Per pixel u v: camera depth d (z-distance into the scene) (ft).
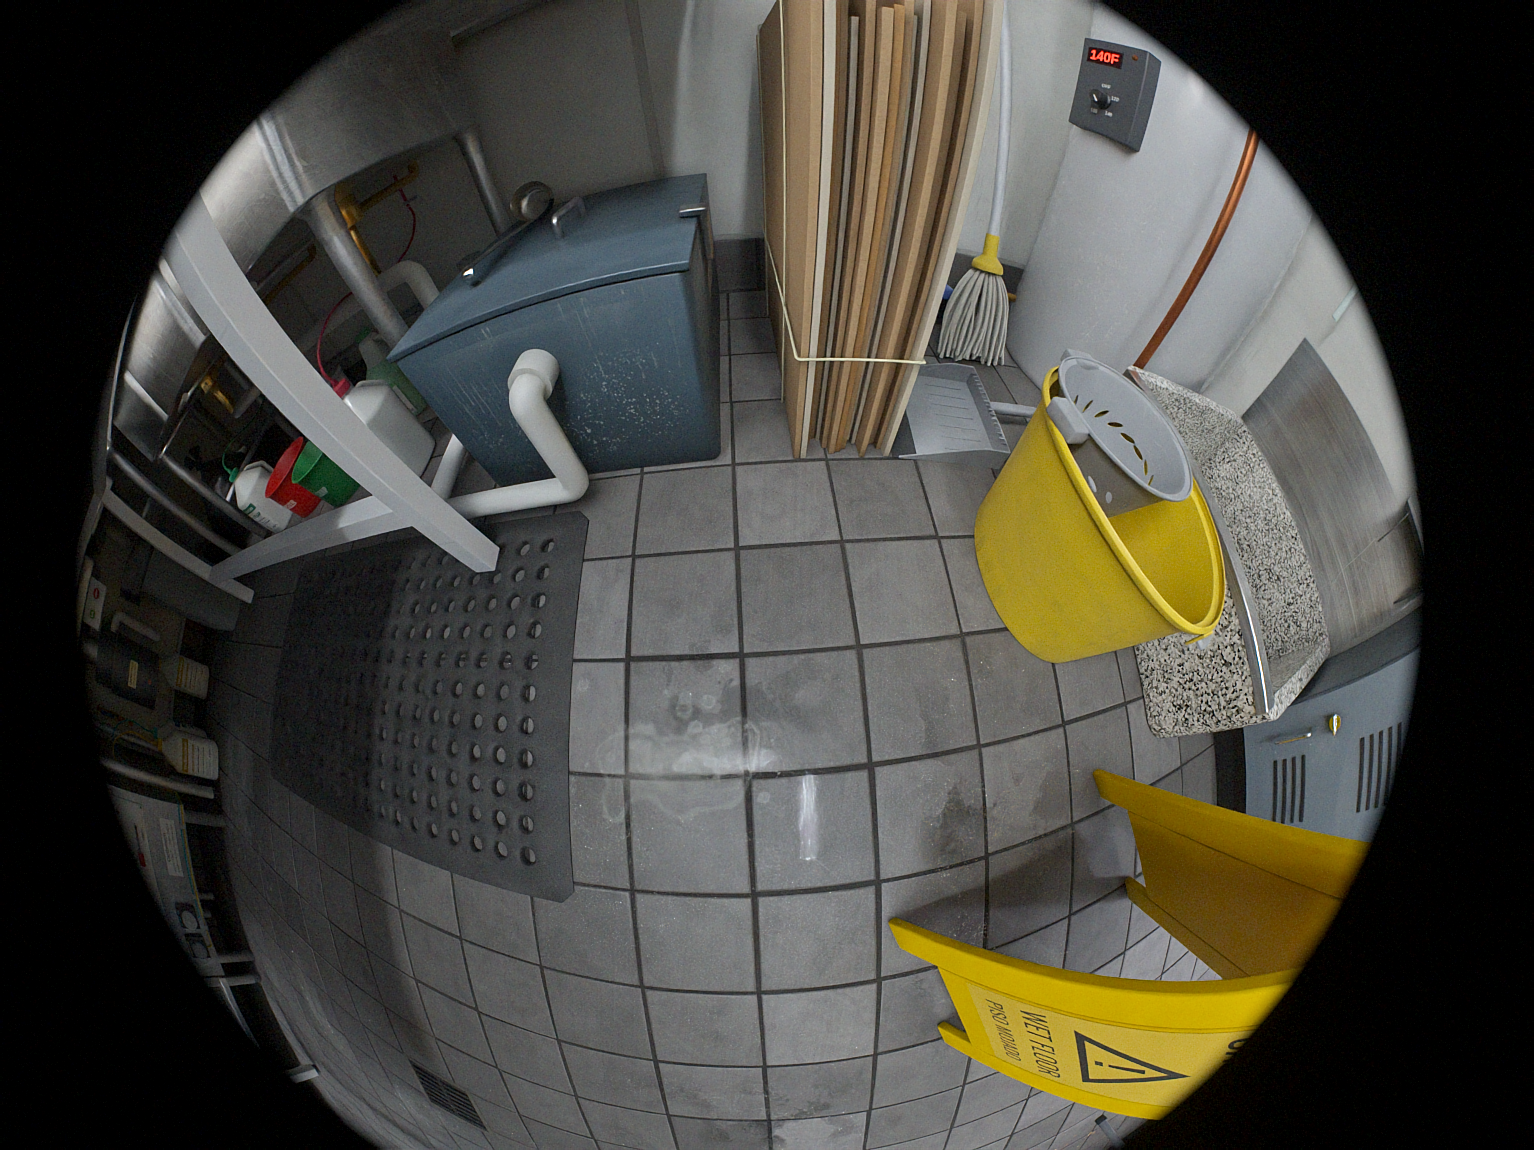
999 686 1.545
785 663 1.652
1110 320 1.448
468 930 1.138
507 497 1.807
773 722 1.558
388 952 0.969
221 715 1.466
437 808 1.360
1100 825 1.206
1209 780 1.121
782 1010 1.029
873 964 1.103
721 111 1.402
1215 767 1.141
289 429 2.577
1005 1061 0.489
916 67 0.395
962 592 1.730
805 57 0.414
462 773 1.438
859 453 2.037
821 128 0.618
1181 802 0.649
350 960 0.844
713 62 1.017
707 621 1.741
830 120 0.582
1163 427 0.985
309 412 0.653
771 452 2.093
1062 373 1.052
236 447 2.261
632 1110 0.691
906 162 0.730
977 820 1.325
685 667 1.664
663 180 1.775
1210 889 0.393
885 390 1.720
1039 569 1.286
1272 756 0.648
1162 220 0.676
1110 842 1.156
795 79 0.557
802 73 0.486
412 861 1.263
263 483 1.893
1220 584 0.784
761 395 2.282
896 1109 0.641
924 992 1.007
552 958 1.123
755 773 1.483
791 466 2.048
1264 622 1.225
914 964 1.081
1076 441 0.975
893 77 0.425
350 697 1.576
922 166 0.696
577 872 1.314
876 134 0.618
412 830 1.306
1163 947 0.730
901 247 1.030
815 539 1.872
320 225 0.452
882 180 0.773
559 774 1.468
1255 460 1.196
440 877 1.246
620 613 1.772
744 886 1.290
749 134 1.588
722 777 1.482
